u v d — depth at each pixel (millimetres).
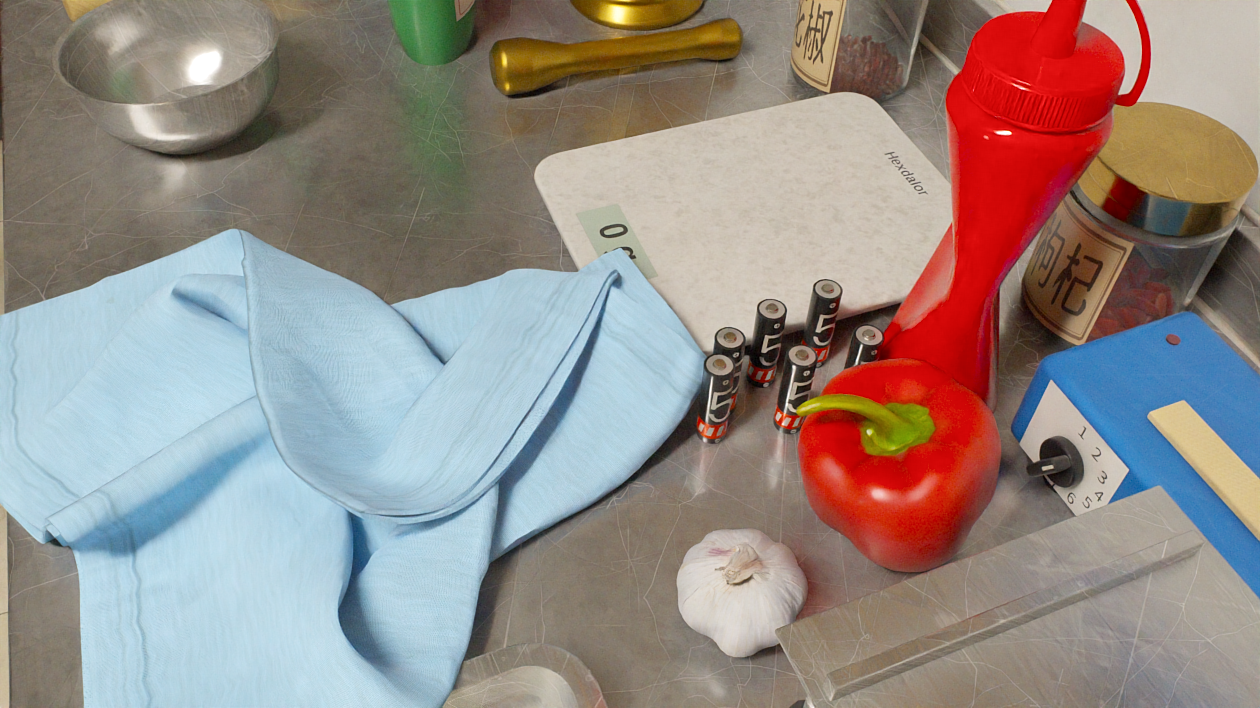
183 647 414
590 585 442
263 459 458
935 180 598
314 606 392
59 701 404
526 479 466
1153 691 347
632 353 495
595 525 462
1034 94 363
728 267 546
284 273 508
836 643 356
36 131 638
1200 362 450
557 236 586
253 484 455
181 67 668
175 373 481
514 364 477
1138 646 358
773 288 537
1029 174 381
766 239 561
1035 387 459
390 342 490
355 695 365
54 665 413
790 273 544
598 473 464
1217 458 411
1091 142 377
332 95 669
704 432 486
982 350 453
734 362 462
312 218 591
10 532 453
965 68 388
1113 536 387
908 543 407
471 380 467
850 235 565
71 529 409
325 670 372
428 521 436
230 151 629
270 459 459
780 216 574
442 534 430
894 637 358
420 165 624
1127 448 420
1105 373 445
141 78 656
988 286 420
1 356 513
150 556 441
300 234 582
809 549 456
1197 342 458
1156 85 572
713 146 614
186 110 579
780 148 614
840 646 355
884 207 581
